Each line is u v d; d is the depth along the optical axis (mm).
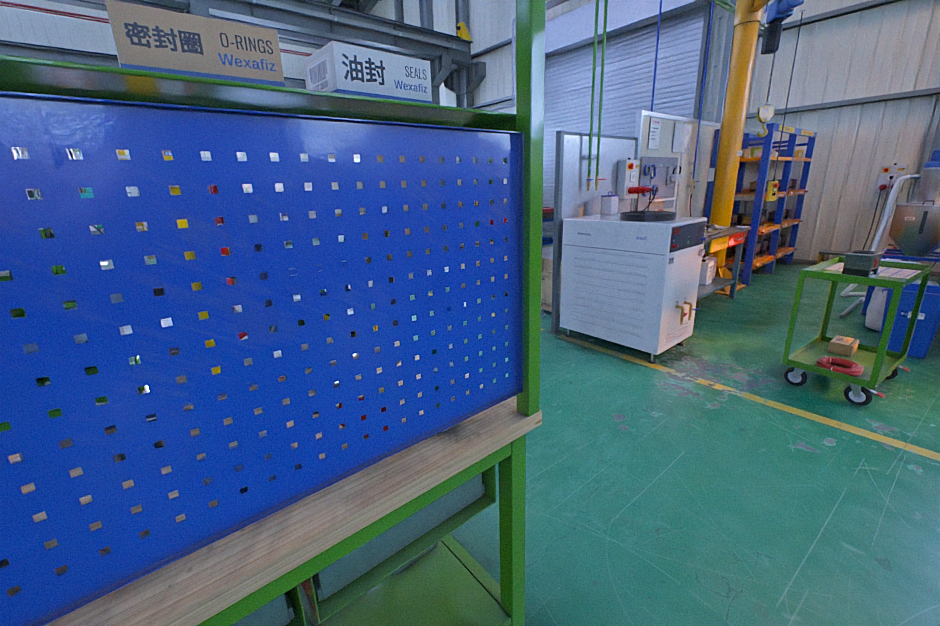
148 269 462
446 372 784
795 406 2422
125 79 446
